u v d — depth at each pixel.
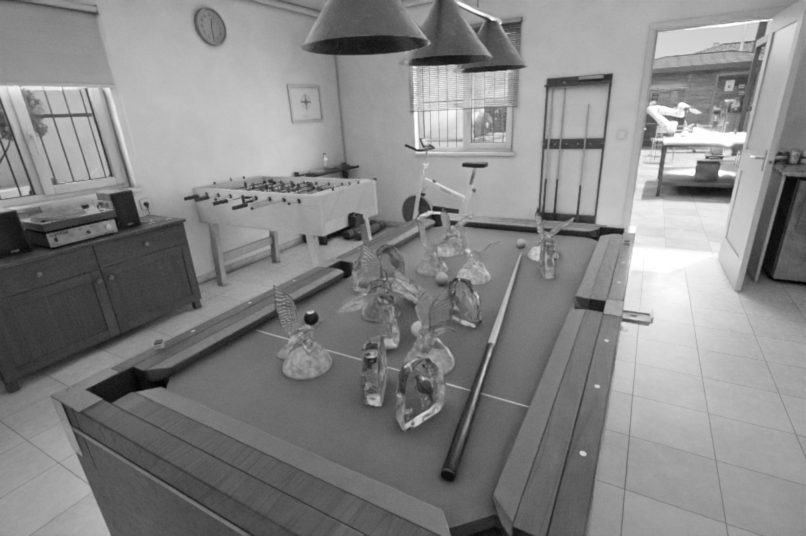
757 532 1.487
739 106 14.088
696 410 2.081
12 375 2.465
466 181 4.980
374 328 1.383
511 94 4.381
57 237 2.613
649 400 2.167
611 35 3.835
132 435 0.900
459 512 0.736
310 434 0.935
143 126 3.399
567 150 4.335
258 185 4.157
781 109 2.842
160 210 3.611
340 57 5.239
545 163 4.482
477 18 4.331
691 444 1.878
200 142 3.848
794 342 2.606
